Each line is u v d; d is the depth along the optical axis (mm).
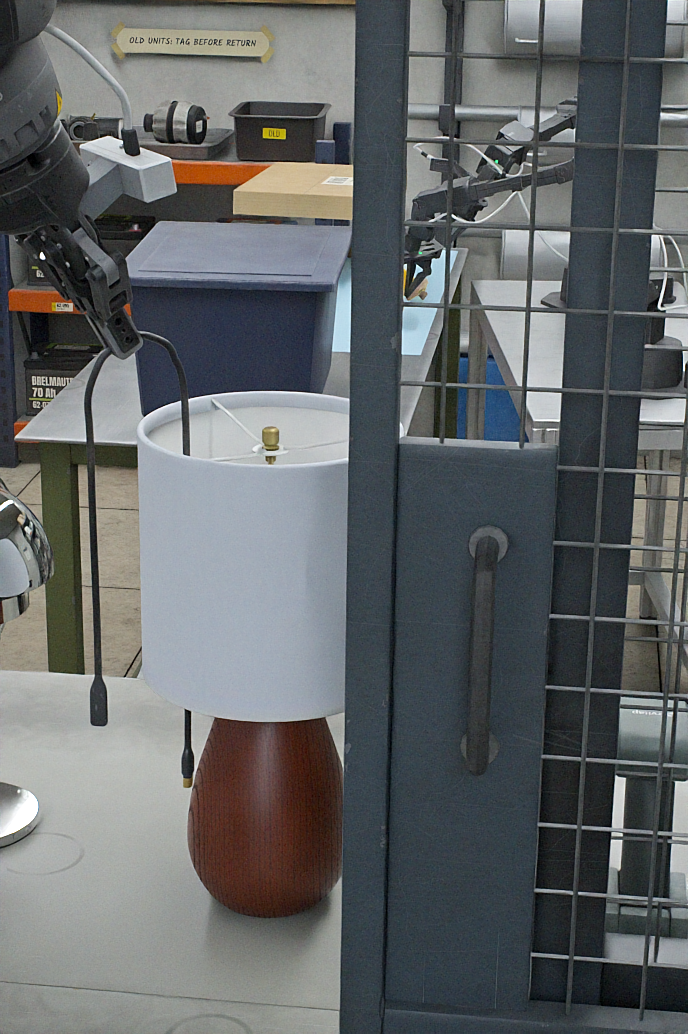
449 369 4481
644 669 4430
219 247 3182
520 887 1301
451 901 1311
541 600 1232
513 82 5677
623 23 1136
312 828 1526
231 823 1522
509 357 3760
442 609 1242
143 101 5836
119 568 5003
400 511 1224
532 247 1160
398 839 1301
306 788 1521
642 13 1133
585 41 1142
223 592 1415
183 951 1519
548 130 3898
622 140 1131
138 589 4867
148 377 3056
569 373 1209
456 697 1261
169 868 1642
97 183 1303
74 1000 1452
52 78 1237
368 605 1236
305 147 5430
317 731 1533
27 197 1254
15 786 1755
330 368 3420
